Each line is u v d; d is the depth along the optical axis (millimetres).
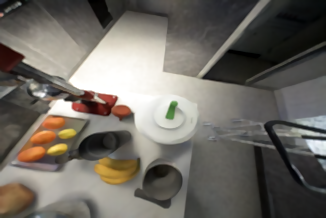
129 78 1514
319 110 1127
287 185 872
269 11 1234
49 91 271
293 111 1344
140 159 390
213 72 1722
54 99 274
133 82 1492
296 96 1357
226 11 707
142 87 1471
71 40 1289
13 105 936
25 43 911
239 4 659
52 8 1012
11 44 827
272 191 958
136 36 1913
